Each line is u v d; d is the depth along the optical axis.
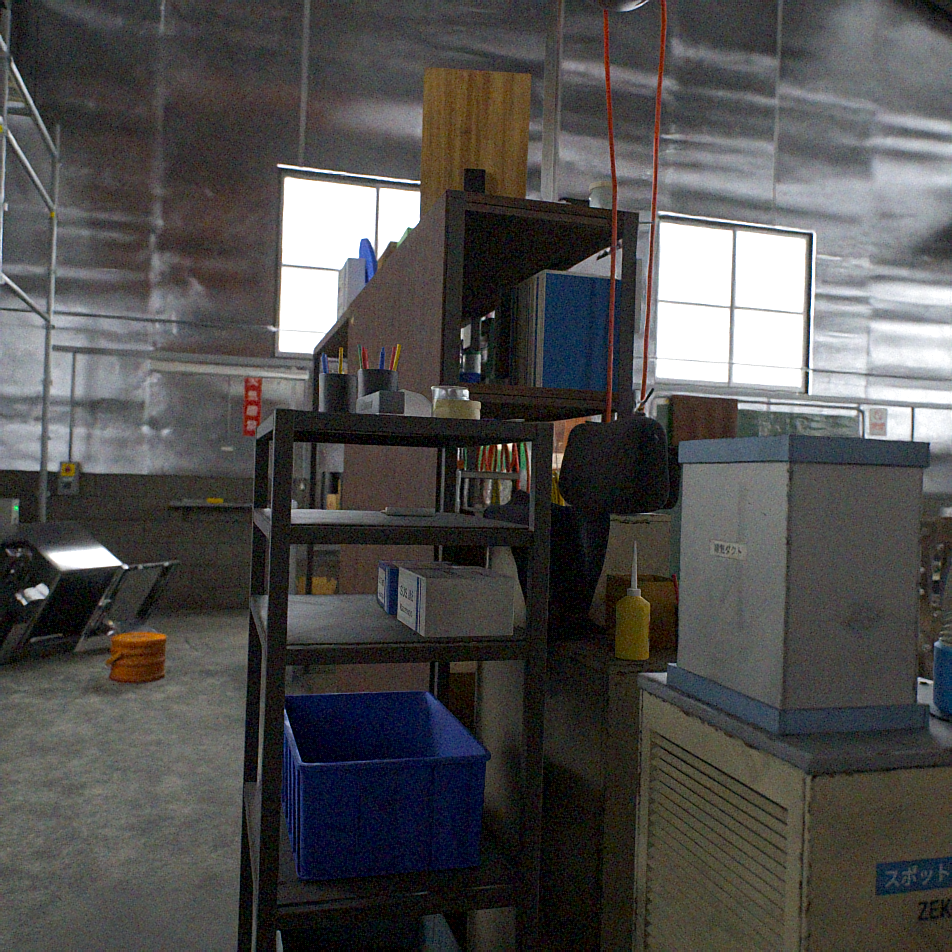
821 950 1.019
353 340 3.767
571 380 2.460
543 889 1.888
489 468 3.966
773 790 1.082
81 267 7.957
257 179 8.369
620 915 1.699
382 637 1.602
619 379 2.447
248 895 2.100
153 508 8.119
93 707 4.768
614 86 9.352
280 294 8.515
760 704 1.126
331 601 2.034
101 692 5.090
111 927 2.497
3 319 7.787
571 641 1.926
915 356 10.376
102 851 2.988
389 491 2.900
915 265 10.377
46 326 7.124
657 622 1.884
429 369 2.421
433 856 1.651
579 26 9.246
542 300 2.452
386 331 3.049
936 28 10.459
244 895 2.097
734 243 9.803
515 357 2.631
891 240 10.287
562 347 2.453
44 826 3.178
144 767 3.840
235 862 2.937
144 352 8.074
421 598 1.643
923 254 10.408
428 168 2.685
